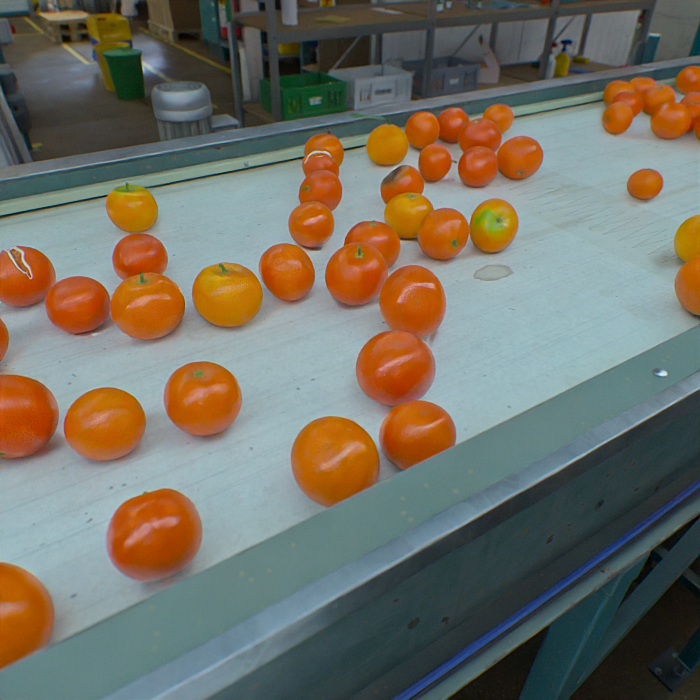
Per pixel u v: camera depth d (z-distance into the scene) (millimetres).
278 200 765
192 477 391
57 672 216
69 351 501
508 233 624
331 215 639
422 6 3687
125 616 233
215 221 712
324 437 352
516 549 433
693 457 562
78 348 504
